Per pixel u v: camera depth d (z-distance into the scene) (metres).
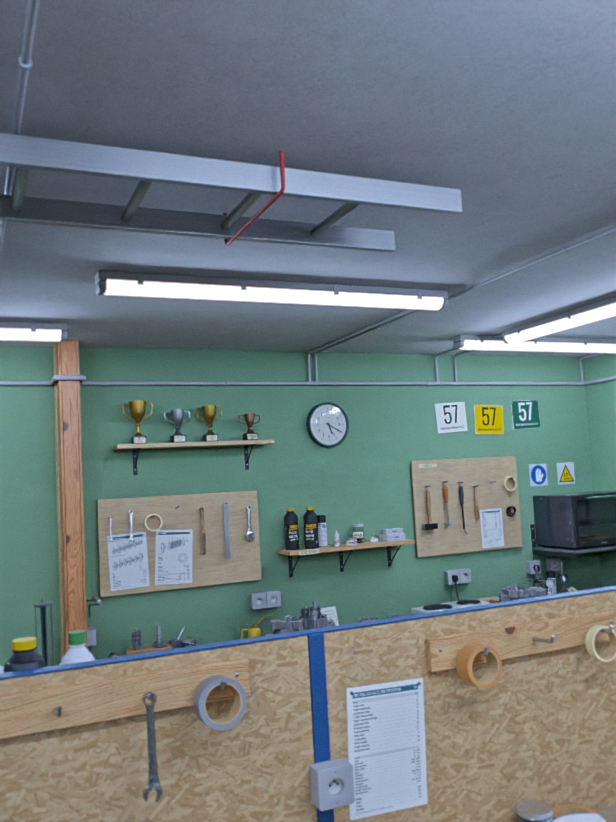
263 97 1.595
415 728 1.882
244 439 4.504
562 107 1.713
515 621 2.035
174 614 4.320
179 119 1.671
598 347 4.932
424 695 1.903
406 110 1.687
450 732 1.922
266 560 4.571
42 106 1.582
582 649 2.116
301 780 1.753
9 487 4.039
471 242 2.692
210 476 4.484
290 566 4.624
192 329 3.929
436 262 2.924
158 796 1.559
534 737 2.023
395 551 4.928
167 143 1.784
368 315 3.823
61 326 3.608
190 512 4.382
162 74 1.485
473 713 1.955
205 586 4.407
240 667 1.702
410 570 4.959
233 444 4.393
